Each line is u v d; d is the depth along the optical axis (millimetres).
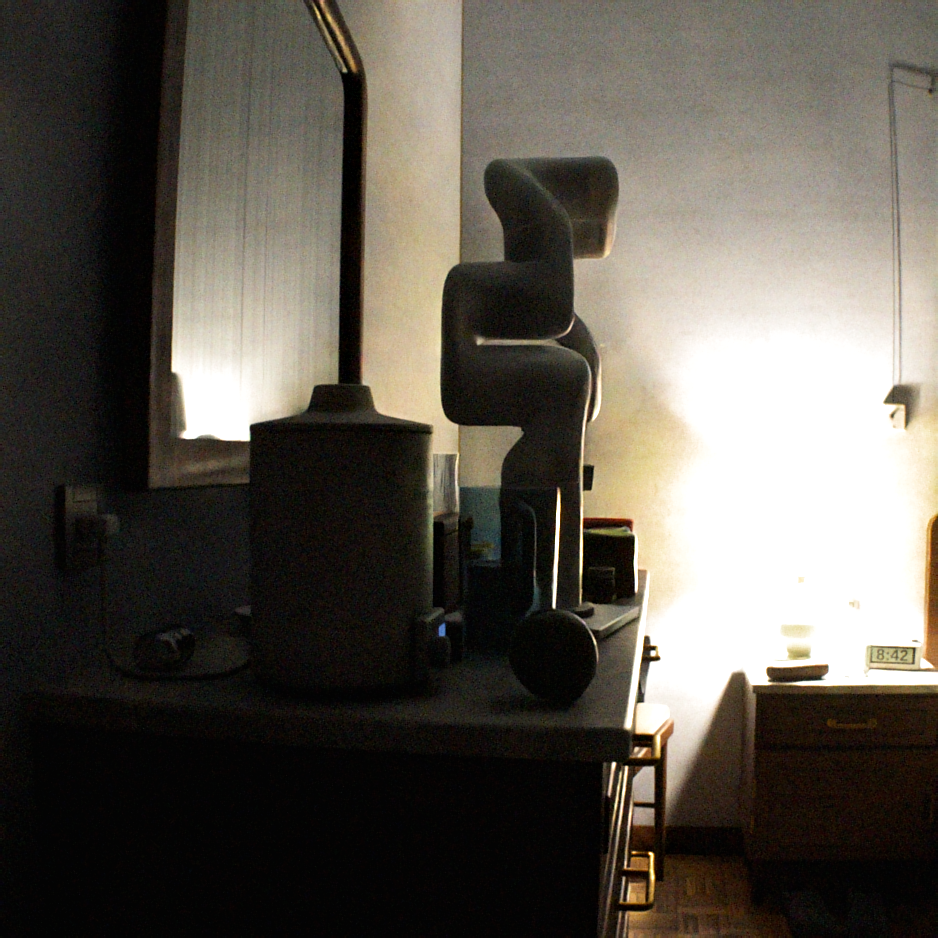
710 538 2853
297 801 842
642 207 2870
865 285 2779
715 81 2833
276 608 884
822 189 2792
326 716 825
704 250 2846
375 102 2056
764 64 2810
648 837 2878
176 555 1227
